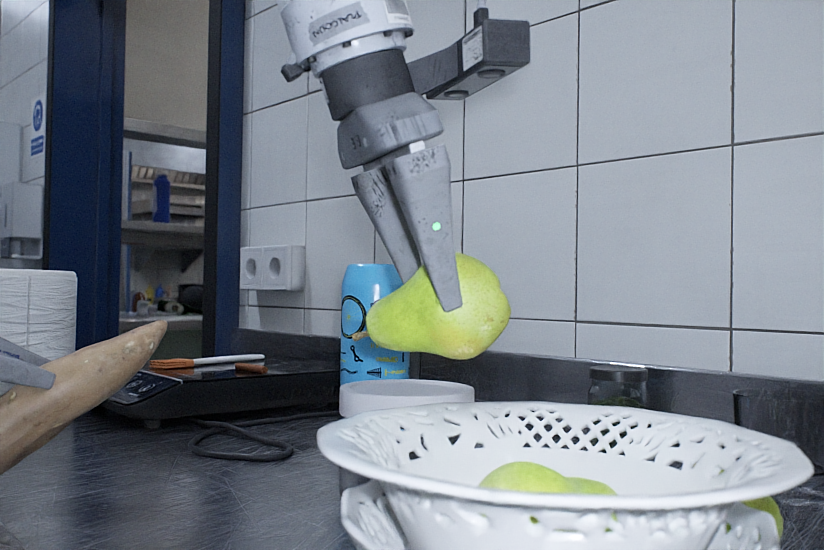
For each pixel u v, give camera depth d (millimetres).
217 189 1533
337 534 554
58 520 577
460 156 1110
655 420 481
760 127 793
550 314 985
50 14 2328
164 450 829
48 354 945
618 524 317
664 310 867
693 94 848
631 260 900
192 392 968
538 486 387
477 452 487
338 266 1320
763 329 786
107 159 2406
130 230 3200
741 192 806
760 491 300
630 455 469
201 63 3362
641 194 893
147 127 3178
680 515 319
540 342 996
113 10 2421
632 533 317
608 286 922
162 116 3236
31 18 2654
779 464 354
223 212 1542
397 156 458
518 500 287
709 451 427
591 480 430
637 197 896
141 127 3160
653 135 883
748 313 797
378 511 443
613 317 916
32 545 520
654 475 451
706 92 837
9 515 587
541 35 1007
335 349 1287
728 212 815
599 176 936
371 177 528
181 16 3297
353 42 453
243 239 1558
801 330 758
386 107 444
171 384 951
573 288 959
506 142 1047
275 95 1482
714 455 420
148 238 3285
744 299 800
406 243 537
